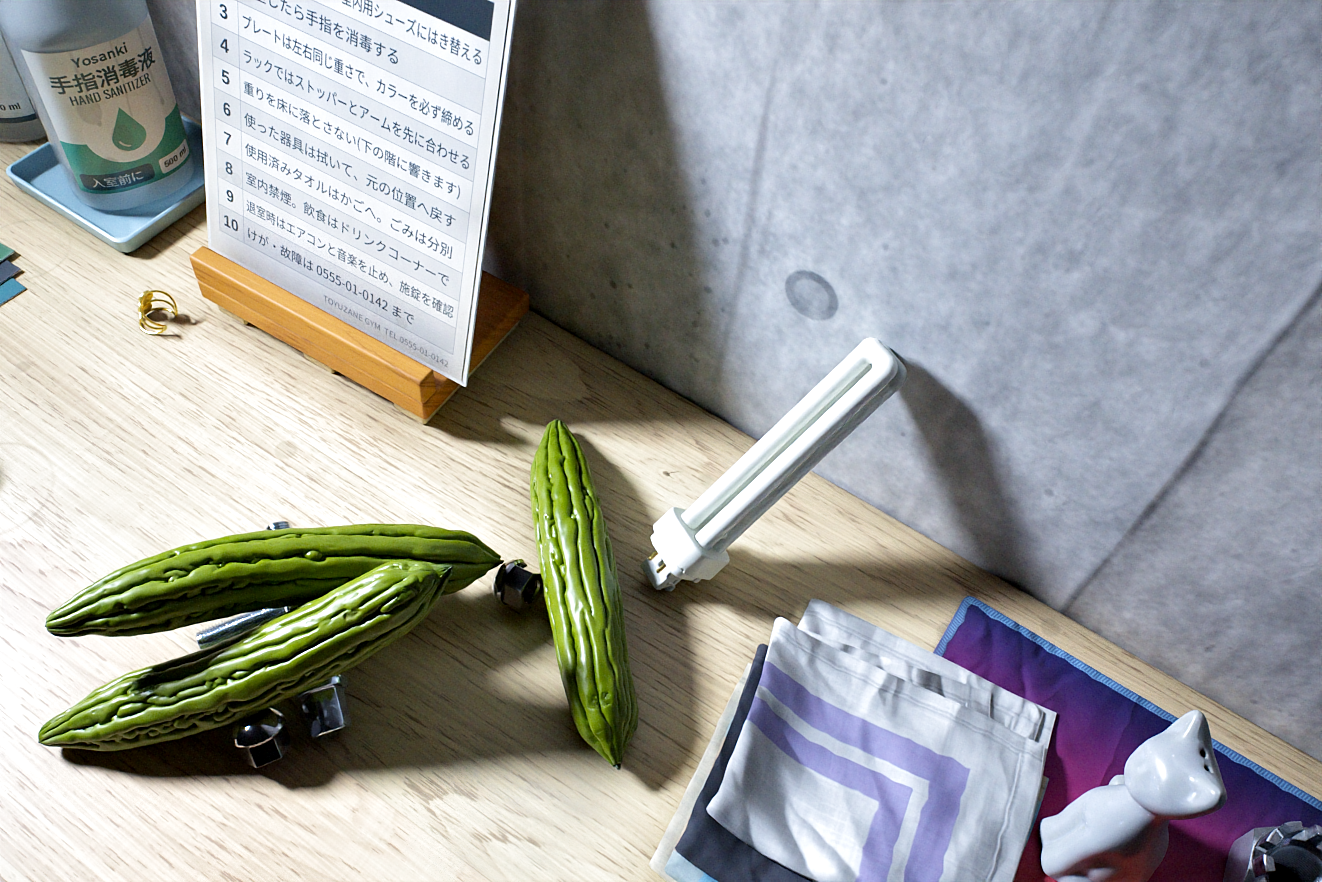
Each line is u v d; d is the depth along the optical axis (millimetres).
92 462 586
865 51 432
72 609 464
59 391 611
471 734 517
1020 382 497
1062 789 523
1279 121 363
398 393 598
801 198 499
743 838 476
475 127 512
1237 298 412
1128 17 368
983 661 558
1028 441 518
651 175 543
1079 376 476
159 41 716
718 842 473
